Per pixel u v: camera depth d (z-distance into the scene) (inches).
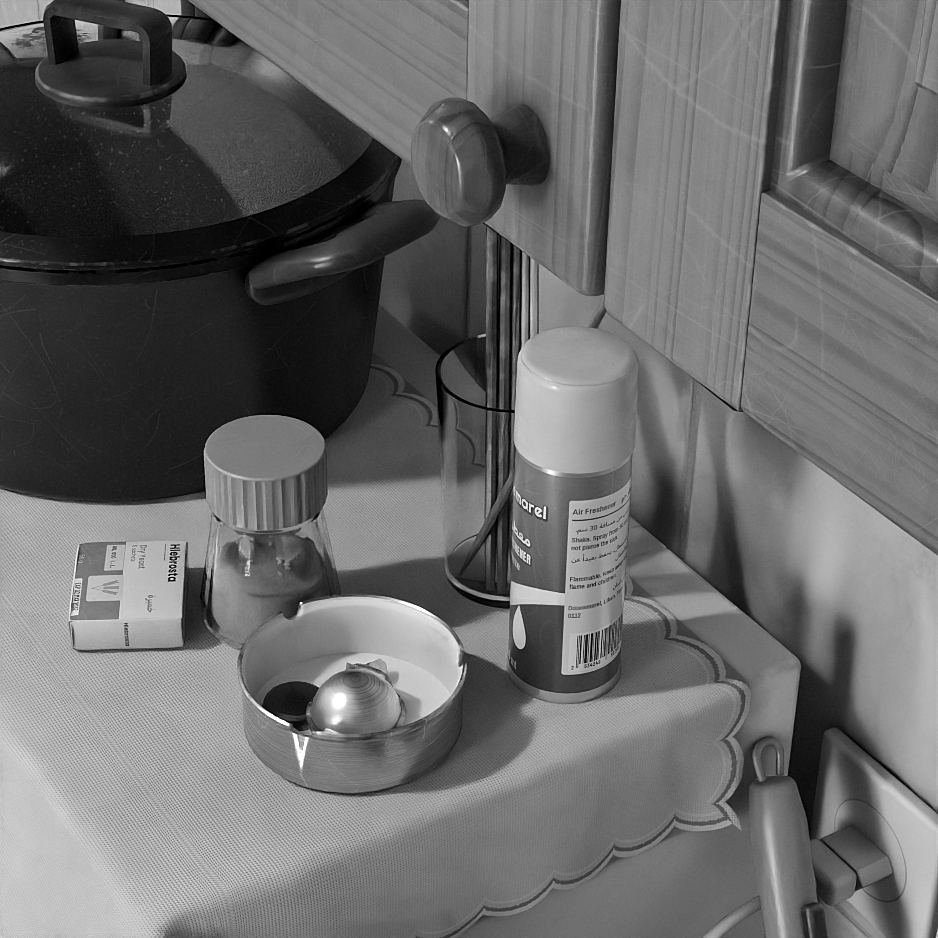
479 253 48.03
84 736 36.83
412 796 35.68
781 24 18.59
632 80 20.57
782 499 40.95
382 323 48.31
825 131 18.99
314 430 38.07
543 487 35.53
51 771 36.11
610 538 36.13
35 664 38.37
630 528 42.09
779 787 38.91
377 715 35.47
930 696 38.81
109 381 40.44
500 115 22.34
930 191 18.15
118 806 35.45
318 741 35.11
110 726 37.05
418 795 35.70
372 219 39.53
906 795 39.81
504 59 22.39
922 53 17.23
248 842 34.79
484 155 21.55
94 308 39.39
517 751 36.65
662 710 37.54
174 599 38.72
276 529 37.39
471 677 38.26
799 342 19.54
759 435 41.00
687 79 19.84
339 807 35.49
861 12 18.27
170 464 41.90
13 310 39.57
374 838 34.95
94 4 41.94
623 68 20.64
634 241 21.30
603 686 37.83
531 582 36.65
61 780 35.94
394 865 35.25
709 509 43.14
